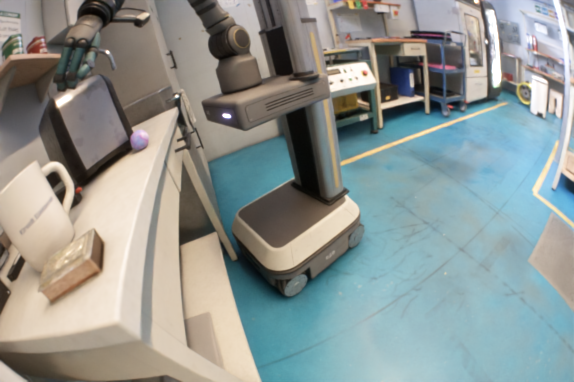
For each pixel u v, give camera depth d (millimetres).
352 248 1047
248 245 935
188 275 838
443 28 1783
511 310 510
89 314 100
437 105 2365
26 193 120
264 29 684
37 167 139
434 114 2137
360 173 1521
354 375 591
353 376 589
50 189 158
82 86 272
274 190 1122
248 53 617
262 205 1047
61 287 112
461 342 534
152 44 1002
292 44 542
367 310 782
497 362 391
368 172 1509
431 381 473
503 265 678
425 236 975
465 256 807
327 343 717
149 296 184
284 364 683
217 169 2071
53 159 342
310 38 615
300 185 1072
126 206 203
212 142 2194
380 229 1093
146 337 141
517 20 1605
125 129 365
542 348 285
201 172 1176
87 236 141
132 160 336
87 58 169
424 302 725
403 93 2185
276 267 819
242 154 2209
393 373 553
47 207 146
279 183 1641
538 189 881
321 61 672
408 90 2096
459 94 2051
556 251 531
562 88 1368
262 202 1065
